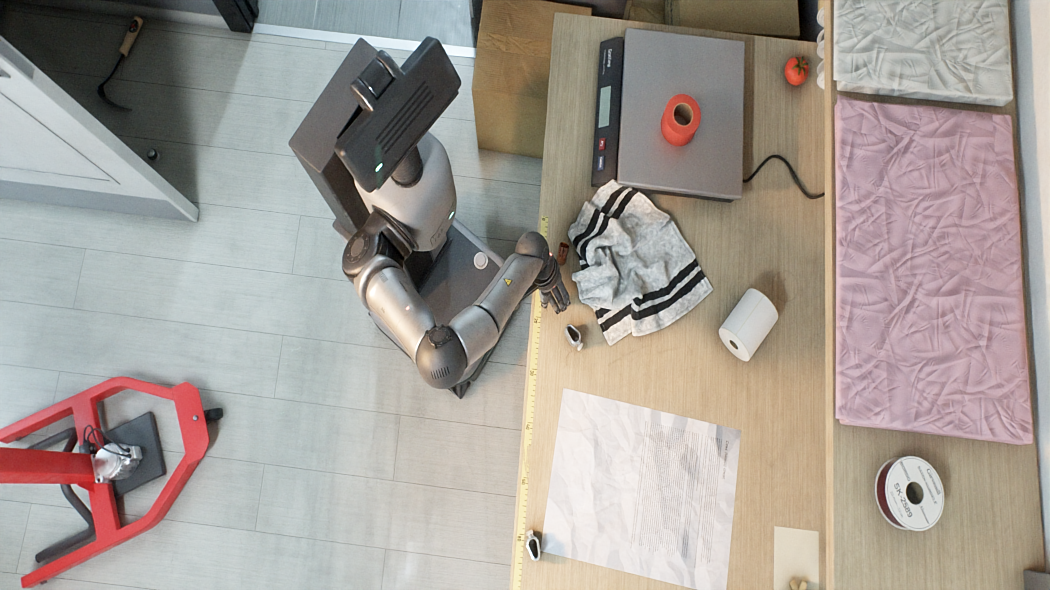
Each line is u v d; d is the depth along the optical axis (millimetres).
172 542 2340
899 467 912
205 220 2555
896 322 955
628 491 1500
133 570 2323
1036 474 939
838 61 1029
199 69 2670
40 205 2563
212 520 2354
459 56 2684
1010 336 952
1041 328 970
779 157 1641
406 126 1067
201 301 2497
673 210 1621
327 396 2435
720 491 1500
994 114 1015
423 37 2699
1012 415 932
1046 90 999
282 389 2439
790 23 1848
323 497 2370
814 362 1555
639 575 1468
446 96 1092
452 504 2368
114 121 2627
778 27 1846
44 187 2388
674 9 1914
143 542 2340
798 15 1853
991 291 964
